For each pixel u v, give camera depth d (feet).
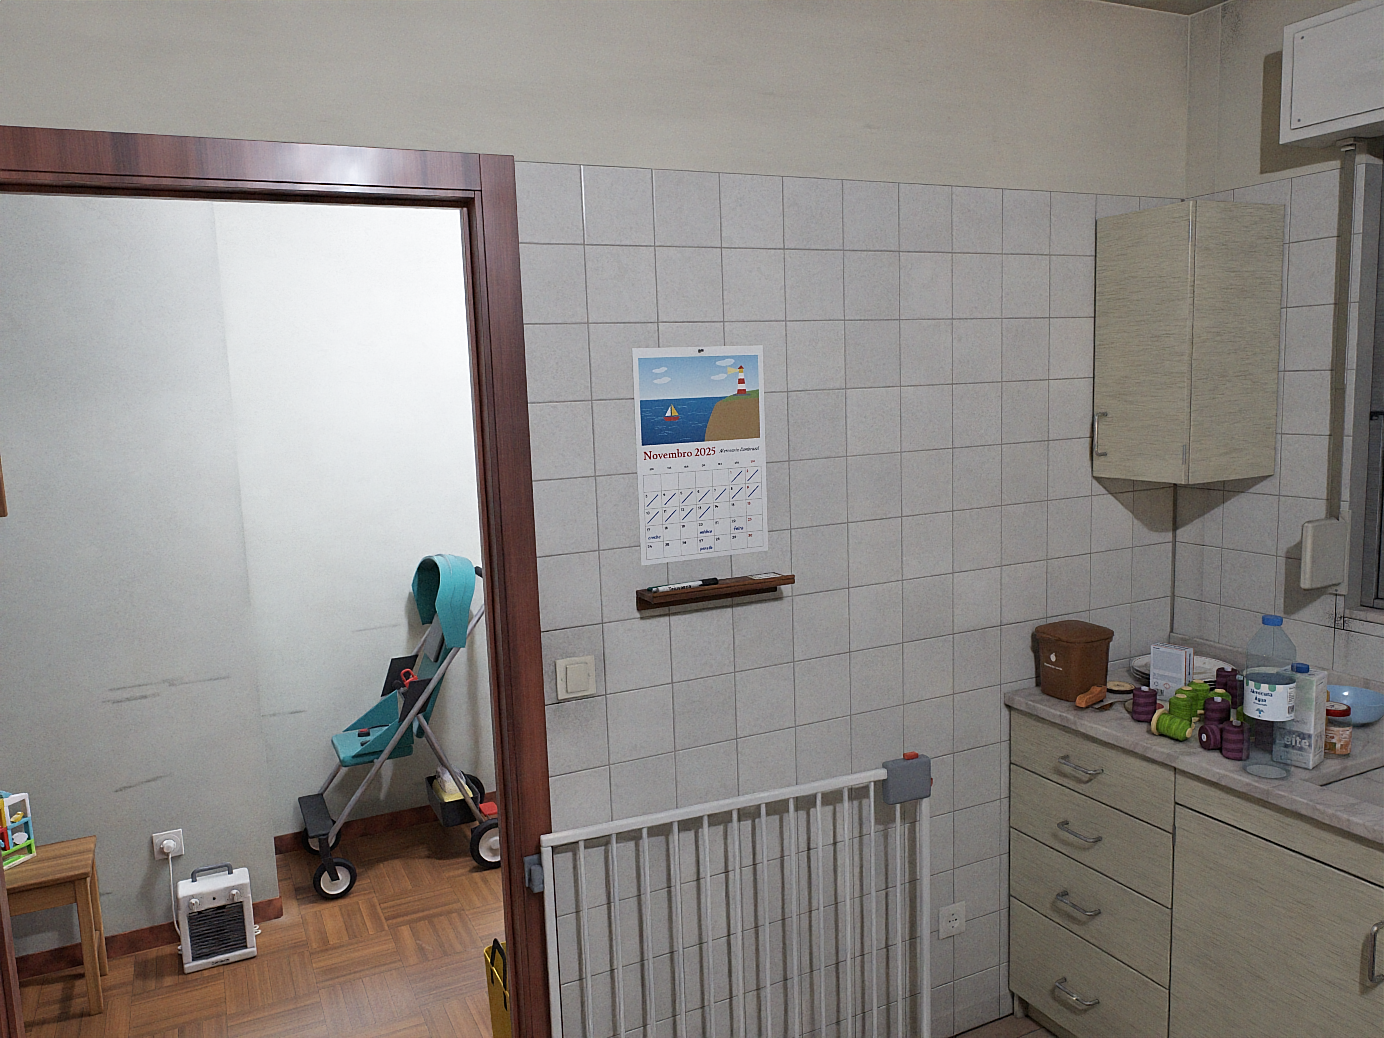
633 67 6.606
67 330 9.688
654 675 7.122
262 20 5.668
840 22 7.219
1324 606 8.049
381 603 12.820
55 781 10.032
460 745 13.446
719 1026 7.655
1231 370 7.966
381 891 11.557
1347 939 6.125
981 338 8.045
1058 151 8.183
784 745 7.645
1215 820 6.875
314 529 12.389
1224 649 8.799
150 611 10.236
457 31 6.117
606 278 6.675
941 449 7.995
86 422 9.832
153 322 9.987
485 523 6.666
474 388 6.546
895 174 7.546
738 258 7.068
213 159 5.618
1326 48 7.154
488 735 13.596
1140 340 8.107
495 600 6.679
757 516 7.337
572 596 6.801
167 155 5.523
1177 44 8.613
